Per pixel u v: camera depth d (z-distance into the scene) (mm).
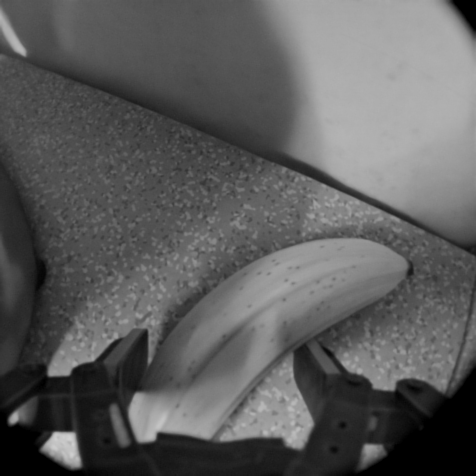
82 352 131
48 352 131
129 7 144
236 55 140
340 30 103
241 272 122
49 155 182
